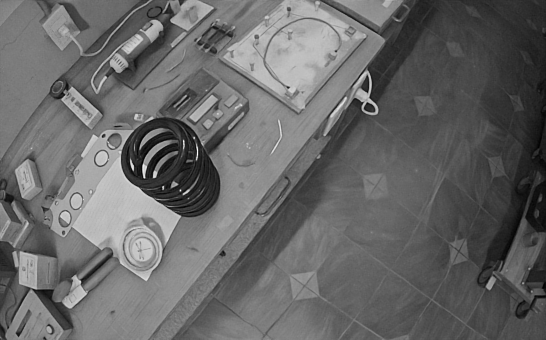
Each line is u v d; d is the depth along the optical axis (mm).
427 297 1400
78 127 702
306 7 790
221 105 660
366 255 1459
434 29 1852
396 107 1671
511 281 1202
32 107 713
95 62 755
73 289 578
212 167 562
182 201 506
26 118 712
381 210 1517
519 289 1189
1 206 553
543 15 2059
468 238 1478
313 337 1351
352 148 1601
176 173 417
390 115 1657
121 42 772
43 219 601
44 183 661
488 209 1521
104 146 684
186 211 556
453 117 1667
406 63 1757
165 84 731
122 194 658
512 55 1843
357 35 766
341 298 1403
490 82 1754
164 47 756
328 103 723
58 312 568
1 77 552
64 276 602
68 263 611
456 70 1763
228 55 741
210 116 653
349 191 1542
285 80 723
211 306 1385
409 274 1432
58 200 647
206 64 748
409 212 1518
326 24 774
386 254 1459
